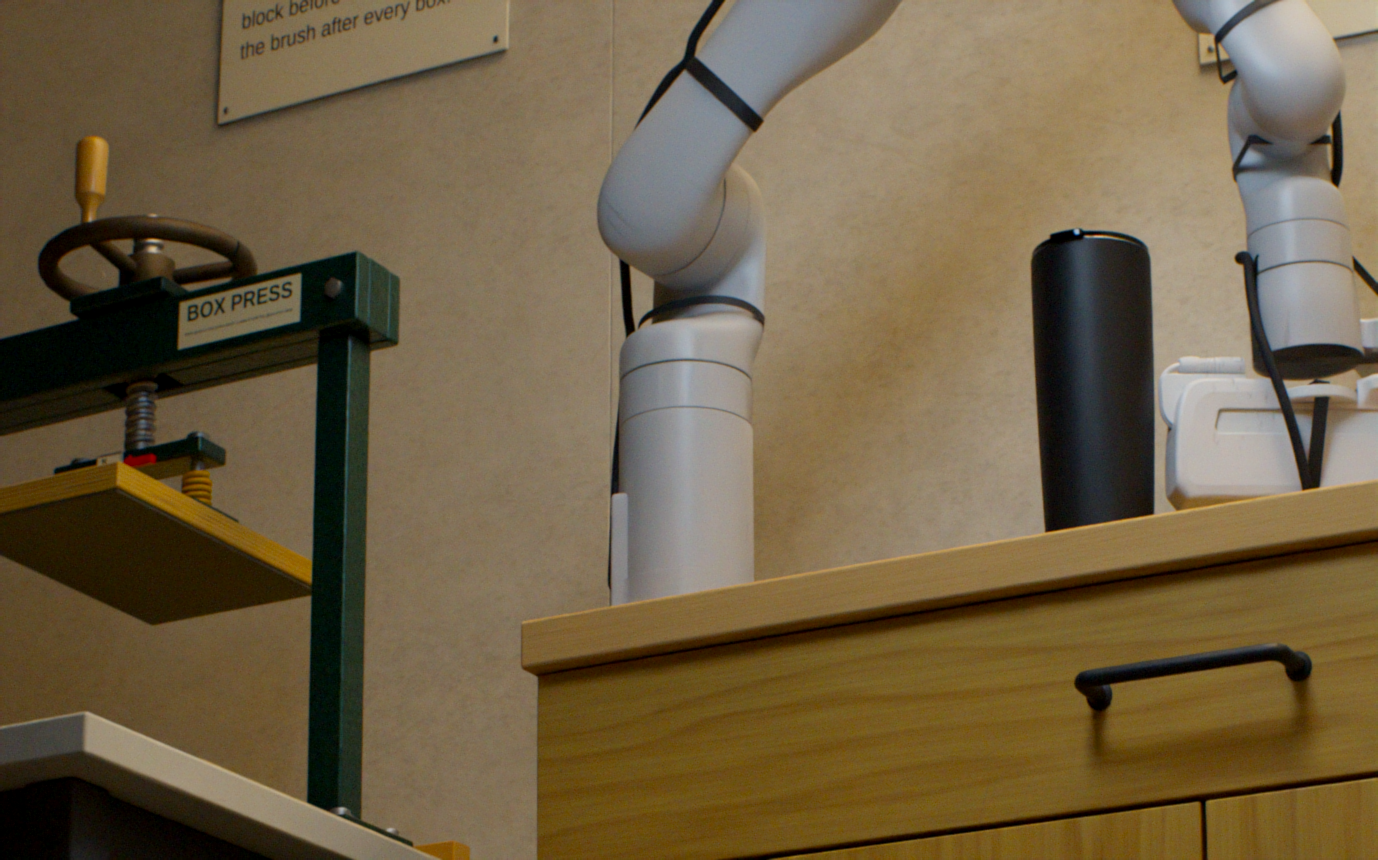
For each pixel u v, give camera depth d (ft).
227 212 10.545
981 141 9.478
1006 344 9.340
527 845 9.703
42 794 7.463
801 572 9.485
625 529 8.175
